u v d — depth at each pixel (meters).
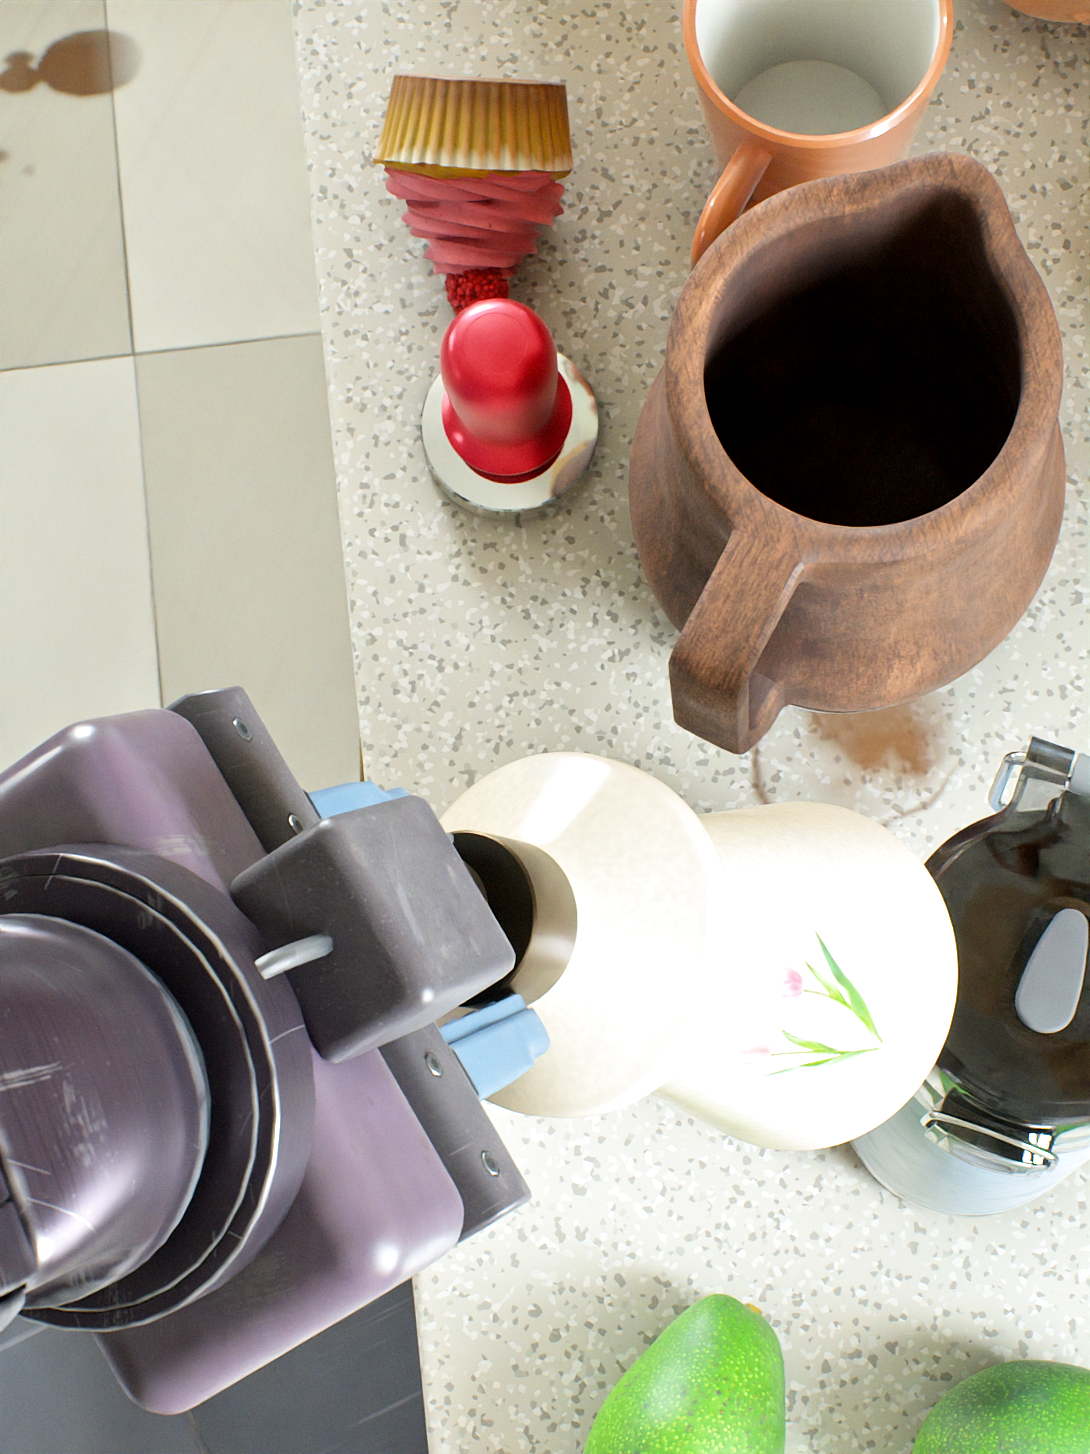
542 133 1.000
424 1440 1.846
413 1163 0.477
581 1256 0.978
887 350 0.987
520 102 0.994
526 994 0.567
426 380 1.043
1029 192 1.047
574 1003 0.573
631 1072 0.578
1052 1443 0.904
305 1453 1.847
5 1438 1.138
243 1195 0.451
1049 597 1.017
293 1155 0.454
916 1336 0.968
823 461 1.020
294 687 1.964
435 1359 0.973
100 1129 0.421
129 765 0.471
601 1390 0.969
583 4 1.069
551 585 1.025
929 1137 0.771
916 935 0.657
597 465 1.034
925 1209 0.965
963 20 1.062
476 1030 0.536
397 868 0.476
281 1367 1.859
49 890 0.458
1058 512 0.934
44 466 2.003
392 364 1.044
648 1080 0.580
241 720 0.509
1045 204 1.046
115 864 0.455
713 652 0.844
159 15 2.067
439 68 1.067
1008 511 0.855
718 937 0.577
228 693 0.510
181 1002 0.451
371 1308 1.864
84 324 2.023
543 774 0.593
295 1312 0.464
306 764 1.952
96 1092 0.422
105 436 2.005
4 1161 0.413
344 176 1.060
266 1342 0.468
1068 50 1.057
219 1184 0.452
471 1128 0.500
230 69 2.056
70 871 0.457
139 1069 0.429
